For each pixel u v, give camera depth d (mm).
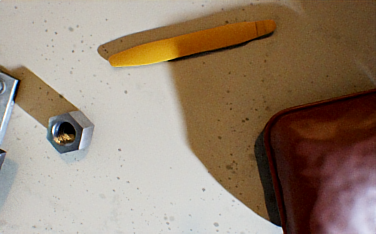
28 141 198
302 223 144
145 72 177
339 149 130
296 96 164
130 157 186
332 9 155
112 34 178
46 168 198
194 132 176
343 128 132
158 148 182
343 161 130
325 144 133
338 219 135
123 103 182
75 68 185
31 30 187
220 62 168
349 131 131
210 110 173
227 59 168
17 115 197
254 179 173
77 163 193
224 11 165
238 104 170
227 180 176
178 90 175
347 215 133
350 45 155
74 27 181
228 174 176
